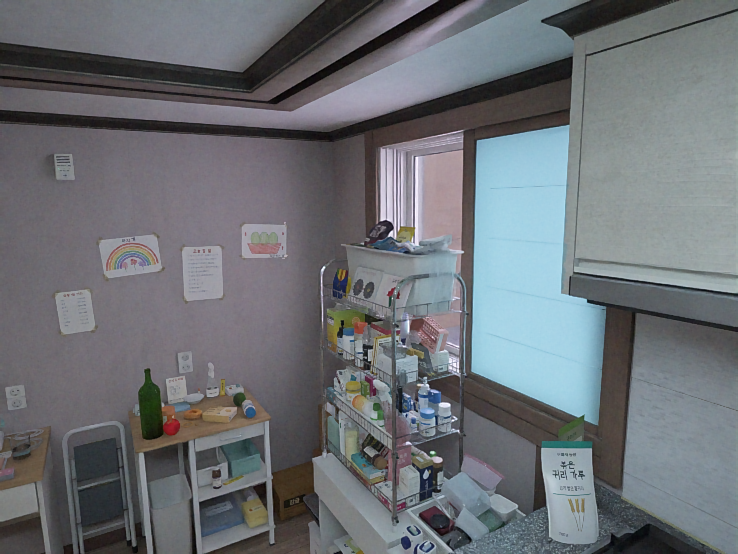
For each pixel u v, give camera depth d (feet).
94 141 7.494
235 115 7.401
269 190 9.016
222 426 7.629
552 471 4.610
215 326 8.840
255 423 7.821
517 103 5.352
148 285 8.167
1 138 6.911
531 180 5.434
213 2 3.641
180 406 8.366
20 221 7.152
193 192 8.336
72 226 7.495
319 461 6.707
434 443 7.447
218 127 8.271
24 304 7.314
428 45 4.081
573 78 3.646
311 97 6.024
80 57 4.803
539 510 4.875
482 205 6.146
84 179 7.493
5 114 6.807
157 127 7.861
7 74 4.791
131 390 8.251
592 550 4.260
